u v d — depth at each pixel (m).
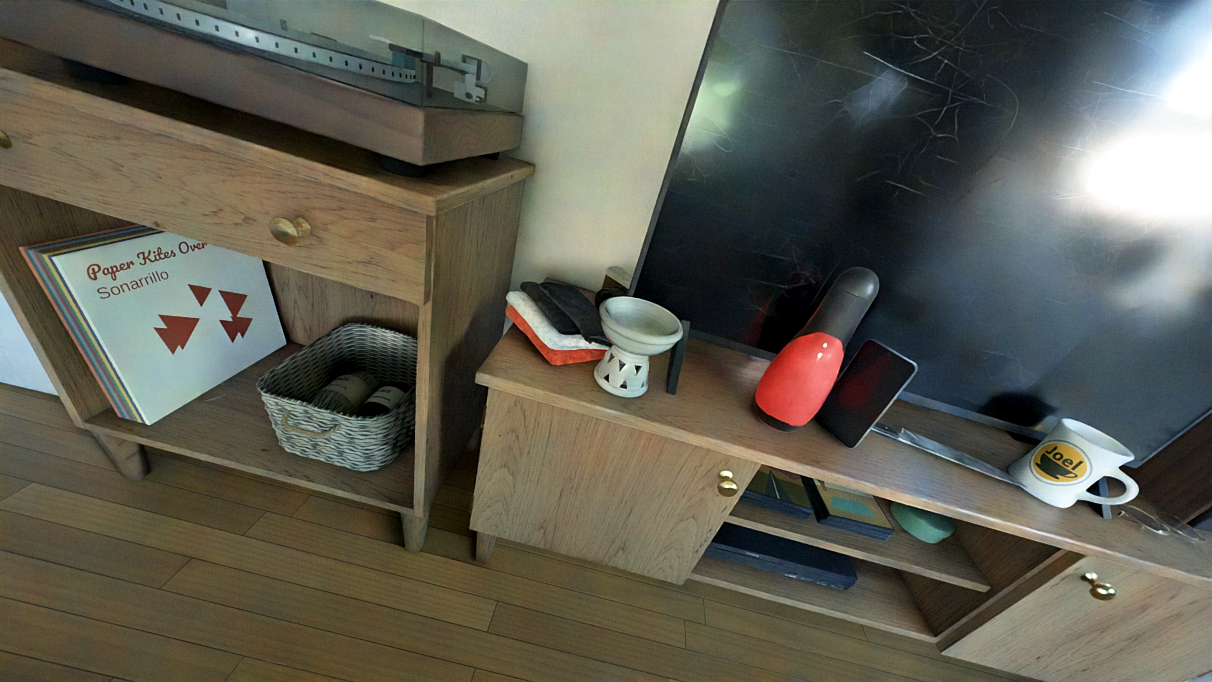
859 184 0.547
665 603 0.888
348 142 0.421
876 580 0.882
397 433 0.782
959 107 0.495
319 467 0.757
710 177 0.562
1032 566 0.679
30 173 0.468
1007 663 0.787
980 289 0.599
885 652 0.929
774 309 0.647
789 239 0.592
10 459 0.783
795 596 0.796
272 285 0.947
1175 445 0.737
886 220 0.566
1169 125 0.483
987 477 0.678
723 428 0.595
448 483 0.994
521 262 0.912
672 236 0.607
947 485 0.627
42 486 0.760
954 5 0.450
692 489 0.640
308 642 0.674
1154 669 0.748
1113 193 0.523
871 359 0.601
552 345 0.602
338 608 0.723
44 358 0.642
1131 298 0.584
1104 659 0.749
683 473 0.625
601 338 0.634
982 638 0.755
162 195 0.465
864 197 0.555
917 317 0.630
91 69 0.437
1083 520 0.646
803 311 0.644
